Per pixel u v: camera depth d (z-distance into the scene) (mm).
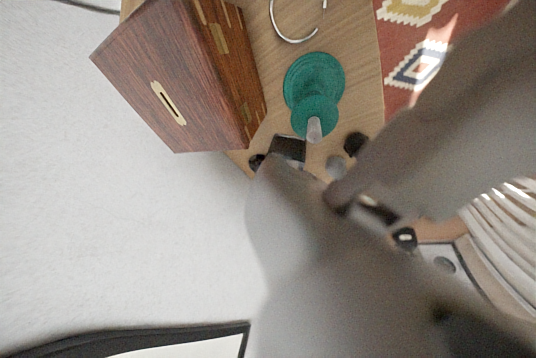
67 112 147
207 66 101
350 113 216
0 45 122
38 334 108
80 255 137
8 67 121
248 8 140
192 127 158
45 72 137
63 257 126
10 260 104
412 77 646
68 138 146
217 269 295
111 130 189
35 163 122
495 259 801
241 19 144
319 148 290
